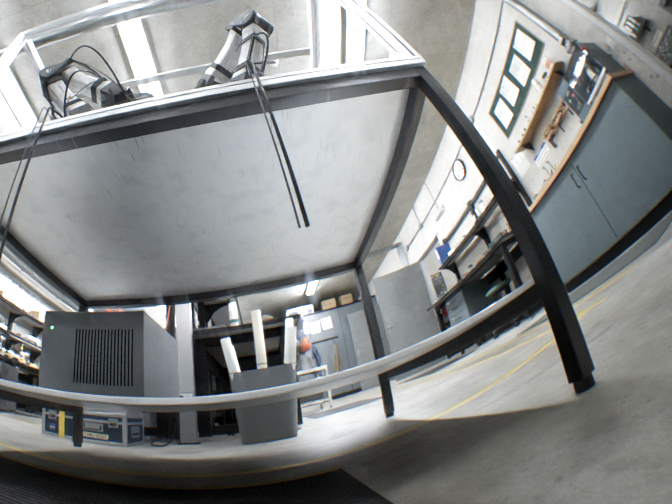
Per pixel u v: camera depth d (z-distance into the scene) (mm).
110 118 736
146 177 870
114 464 640
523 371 348
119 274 1261
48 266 1225
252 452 807
